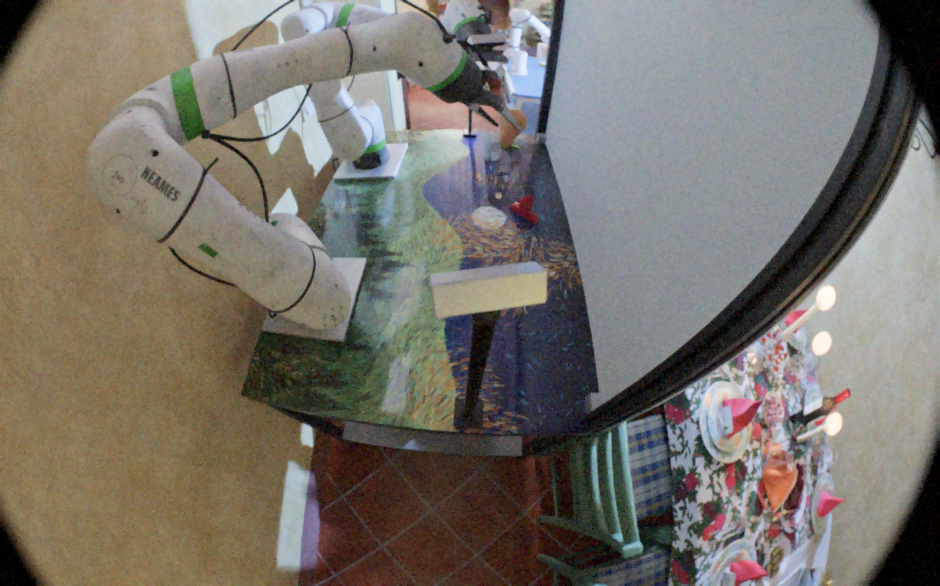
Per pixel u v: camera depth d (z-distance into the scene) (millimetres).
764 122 168
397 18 322
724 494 528
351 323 737
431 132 1276
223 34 431
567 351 689
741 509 480
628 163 518
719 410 664
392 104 2054
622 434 592
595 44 575
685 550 495
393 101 2068
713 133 262
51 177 132
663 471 820
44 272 149
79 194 207
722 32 175
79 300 233
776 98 138
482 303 233
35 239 121
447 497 1229
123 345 340
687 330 345
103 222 277
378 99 1981
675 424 753
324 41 359
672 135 357
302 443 1079
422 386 649
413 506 1201
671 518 1045
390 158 1126
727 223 263
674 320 379
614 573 633
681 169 349
